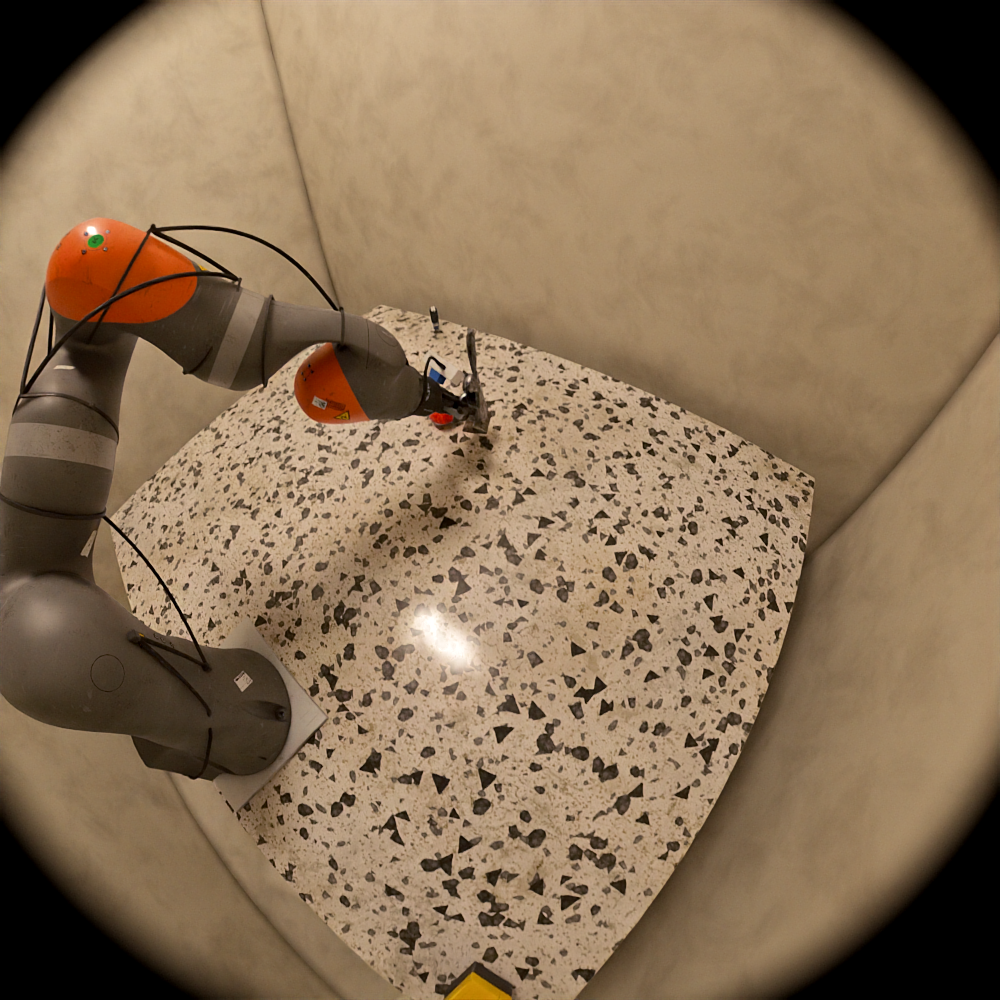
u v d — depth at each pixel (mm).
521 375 1019
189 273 290
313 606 647
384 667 574
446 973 249
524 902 324
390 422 940
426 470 832
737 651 530
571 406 928
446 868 364
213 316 336
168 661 307
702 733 457
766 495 719
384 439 903
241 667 478
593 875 341
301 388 492
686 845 347
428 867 364
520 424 899
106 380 280
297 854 363
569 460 820
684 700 496
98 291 214
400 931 293
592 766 453
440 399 675
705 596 602
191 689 326
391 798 436
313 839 383
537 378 1006
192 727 330
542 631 600
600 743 474
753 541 656
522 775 455
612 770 445
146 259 242
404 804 430
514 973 247
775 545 642
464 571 679
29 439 187
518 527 727
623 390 958
